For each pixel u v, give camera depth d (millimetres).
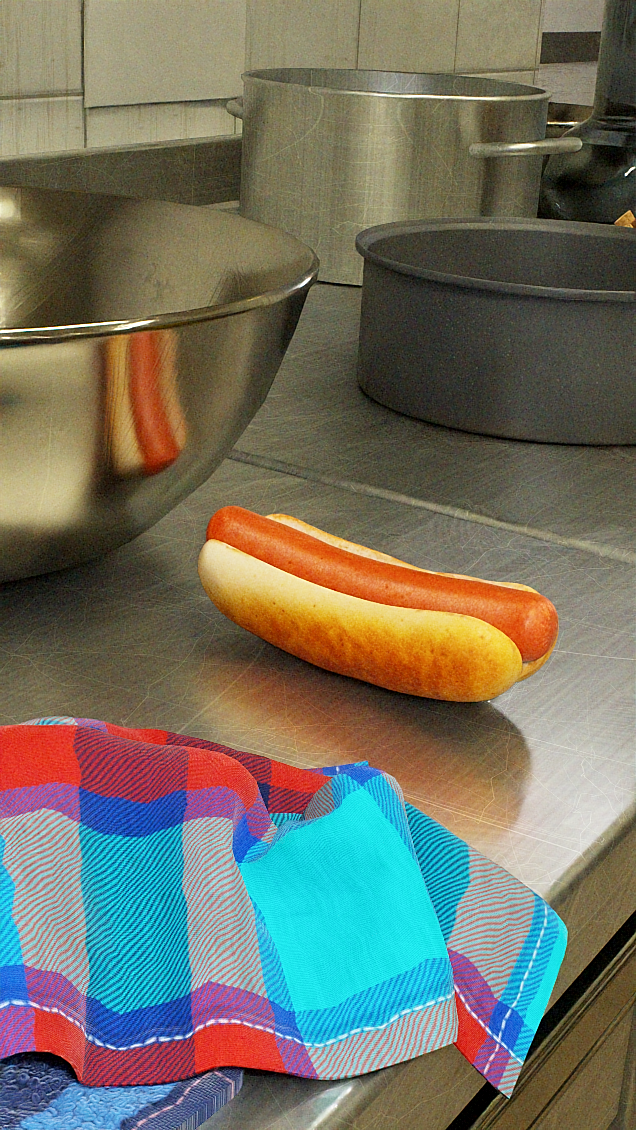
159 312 642
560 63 4654
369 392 780
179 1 1270
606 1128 573
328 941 326
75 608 514
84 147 1226
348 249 1040
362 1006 314
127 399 448
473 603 442
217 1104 293
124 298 652
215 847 323
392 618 446
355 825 324
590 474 683
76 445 448
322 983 320
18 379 423
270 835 345
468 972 334
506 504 638
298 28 1425
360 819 325
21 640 488
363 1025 311
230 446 526
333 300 1006
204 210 629
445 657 433
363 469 672
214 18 1313
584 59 4772
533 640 433
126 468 468
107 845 329
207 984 301
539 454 707
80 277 660
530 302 699
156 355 445
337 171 1025
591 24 4766
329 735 439
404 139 1009
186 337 449
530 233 881
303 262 552
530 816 403
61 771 330
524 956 348
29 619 504
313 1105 297
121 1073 293
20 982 282
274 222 1066
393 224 844
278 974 319
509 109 1030
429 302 725
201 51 1309
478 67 1724
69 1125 282
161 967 310
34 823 314
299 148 1033
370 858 324
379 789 333
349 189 1026
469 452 704
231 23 1333
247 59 1373
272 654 488
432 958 317
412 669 442
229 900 316
